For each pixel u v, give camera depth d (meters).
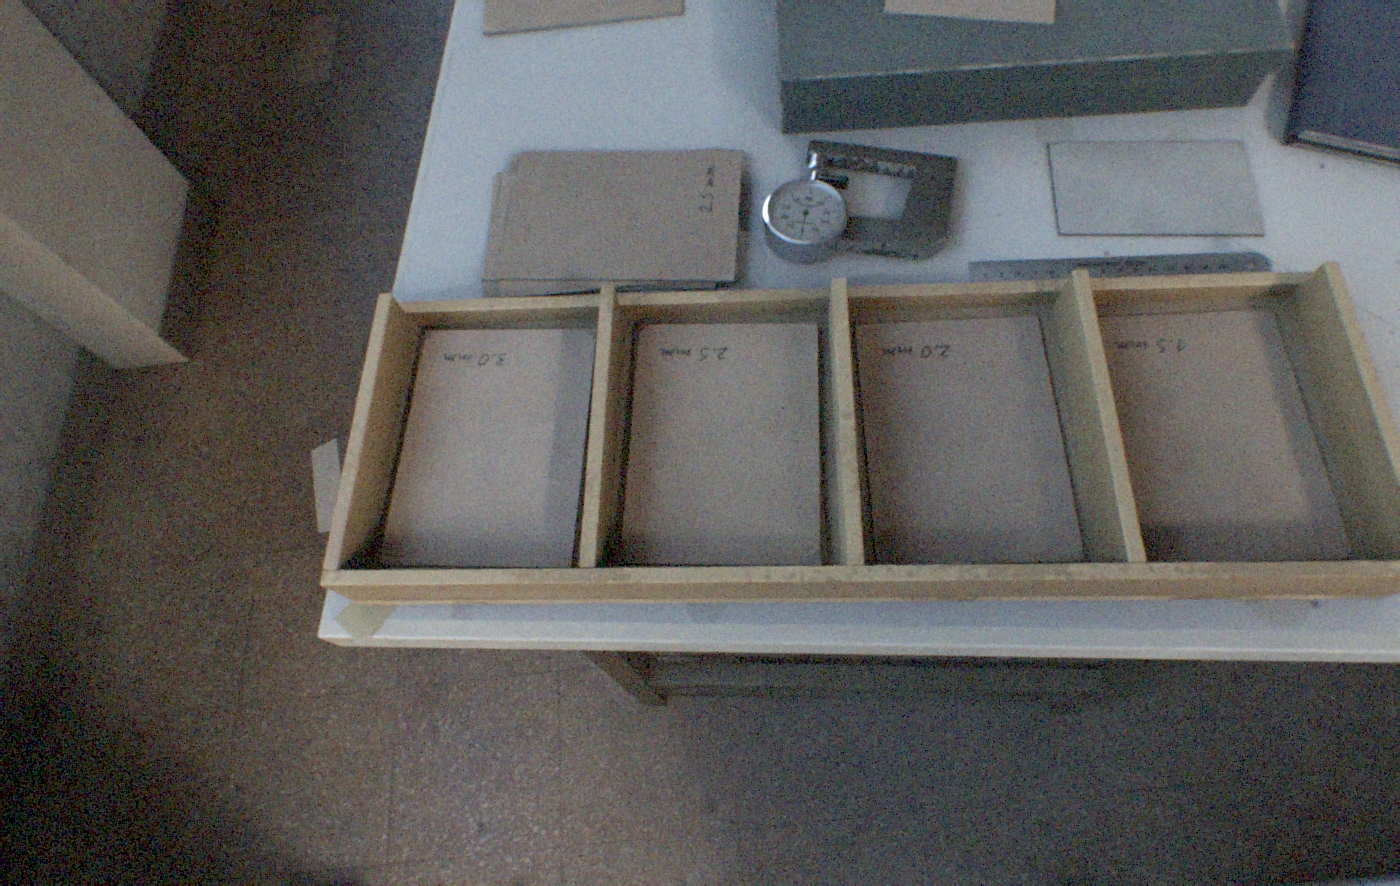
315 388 1.384
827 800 1.075
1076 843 1.034
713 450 0.422
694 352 0.446
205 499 1.316
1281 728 1.069
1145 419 0.416
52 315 1.270
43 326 1.280
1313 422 0.410
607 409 0.410
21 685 1.165
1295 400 0.414
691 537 0.405
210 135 1.637
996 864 1.032
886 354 0.441
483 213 0.512
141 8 1.599
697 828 1.073
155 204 1.378
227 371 1.411
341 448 1.335
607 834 1.078
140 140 1.358
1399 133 0.471
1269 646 0.379
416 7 1.742
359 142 1.600
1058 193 0.484
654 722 1.130
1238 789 1.045
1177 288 0.432
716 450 0.422
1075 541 0.393
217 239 1.529
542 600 0.404
